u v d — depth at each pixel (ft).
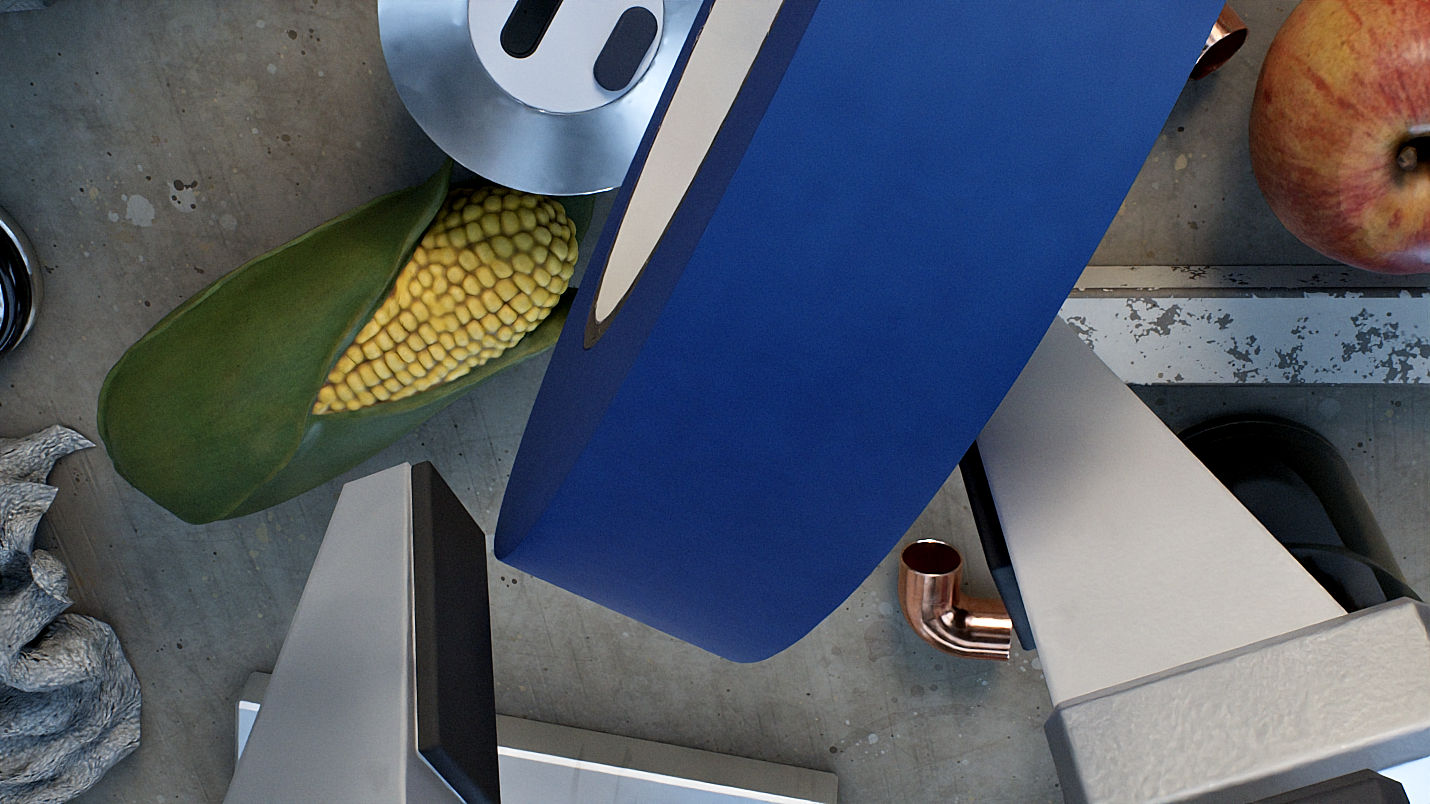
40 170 1.661
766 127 0.408
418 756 0.517
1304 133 1.328
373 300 1.492
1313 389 1.646
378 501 0.579
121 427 1.594
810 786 1.892
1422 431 1.657
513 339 1.539
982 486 0.506
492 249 1.494
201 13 1.572
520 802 1.905
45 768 1.922
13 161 1.659
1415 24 1.288
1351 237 1.350
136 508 1.838
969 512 1.746
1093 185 0.412
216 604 1.889
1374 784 0.364
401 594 0.549
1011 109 0.407
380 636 0.541
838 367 0.435
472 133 1.368
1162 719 0.426
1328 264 1.586
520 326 1.527
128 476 1.626
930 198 0.413
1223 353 1.579
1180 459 0.482
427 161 1.620
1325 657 0.421
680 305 0.430
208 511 1.614
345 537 0.574
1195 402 1.664
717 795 1.875
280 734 0.530
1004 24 0.402
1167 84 0.407
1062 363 0.518
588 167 1.392
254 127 1.620
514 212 1.504
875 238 0.418
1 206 1.683
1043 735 1.869
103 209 1.675
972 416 0.438
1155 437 0.490
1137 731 0.426
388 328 1.504
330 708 0.530
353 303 1.499
